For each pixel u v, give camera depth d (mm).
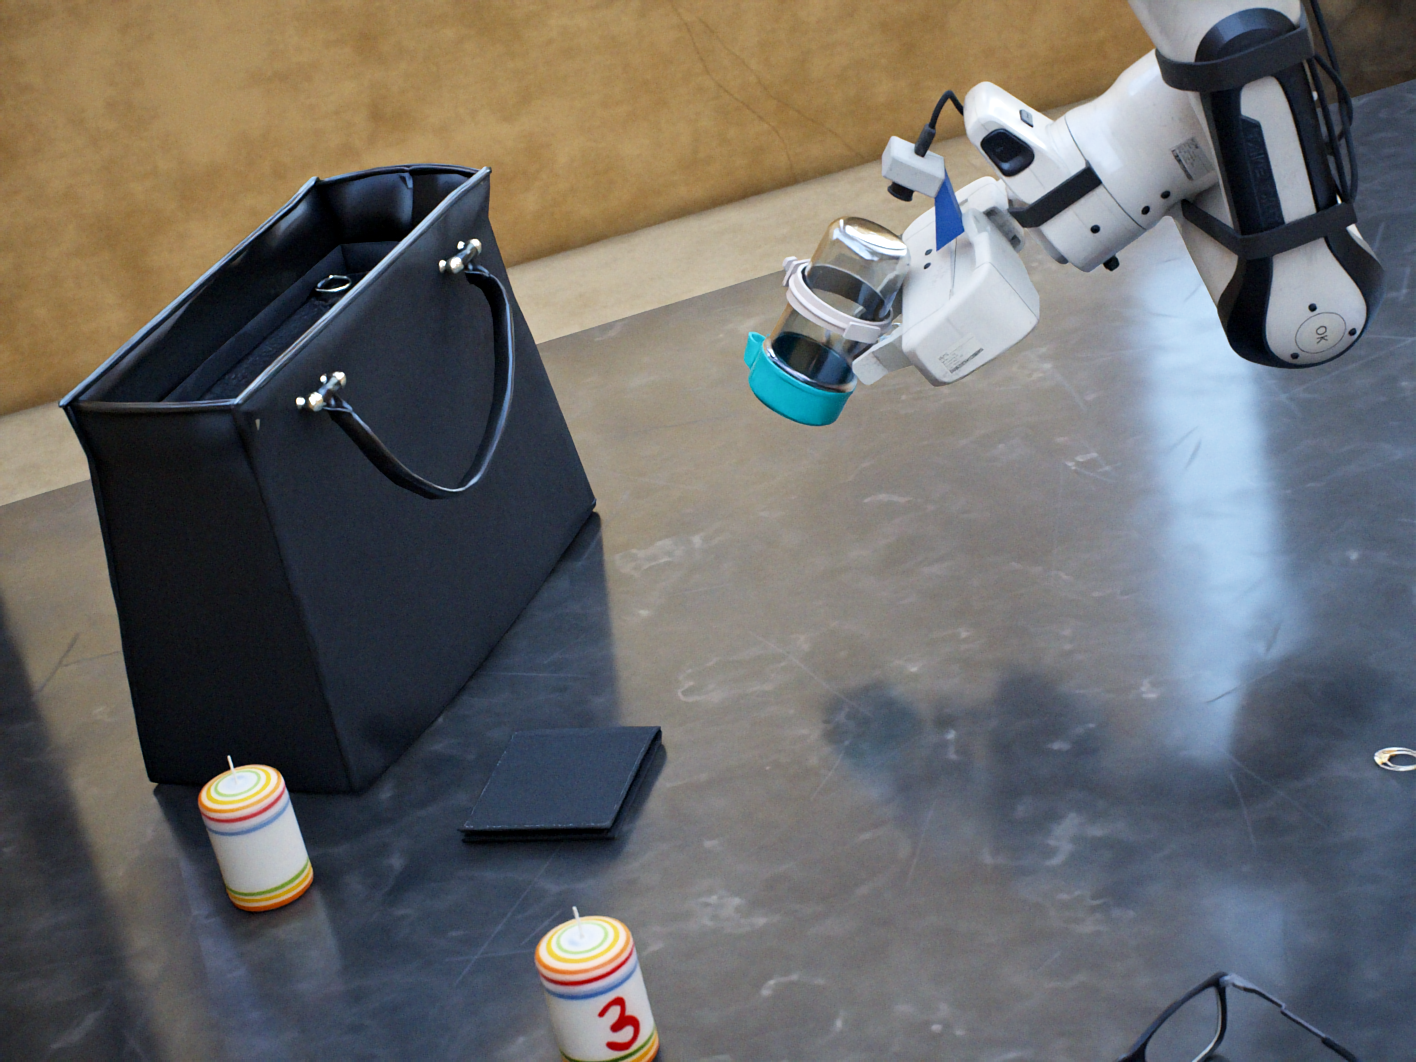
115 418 1716
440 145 4848
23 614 2098
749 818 1674
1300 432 1959
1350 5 3744
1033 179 1750
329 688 1753
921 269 1825
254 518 1720
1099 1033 1443
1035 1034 1452
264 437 1703
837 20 4948
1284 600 1773
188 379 1844
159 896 1730
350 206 1990
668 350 2284
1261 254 1696
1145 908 1525
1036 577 1852
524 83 4843
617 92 4894
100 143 4691
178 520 1742
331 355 1763
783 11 4915
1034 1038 1450
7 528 2234
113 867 1769
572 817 1687
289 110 4753
